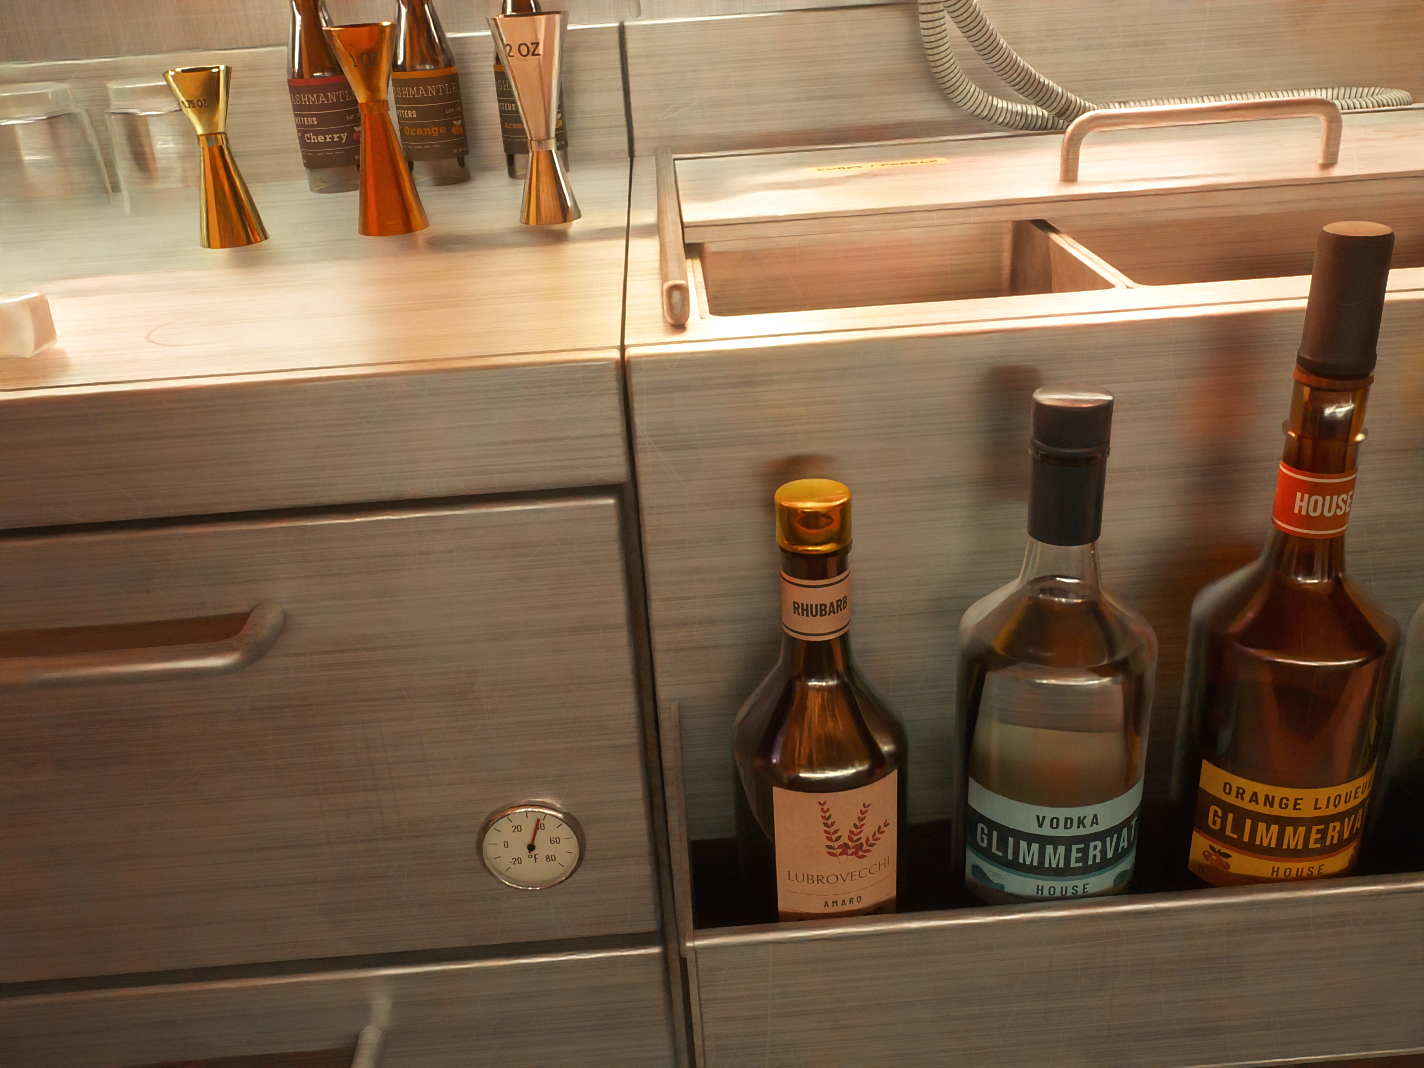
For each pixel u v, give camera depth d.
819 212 0.683
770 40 0.973
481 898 0.657
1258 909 0.551
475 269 0.688
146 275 0.723
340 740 0.611
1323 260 0.475
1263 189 0.689
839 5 0.985
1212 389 0.551
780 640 0.596
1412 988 0.577
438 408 0.538
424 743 0.614
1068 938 0.553
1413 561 0.594
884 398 0.546
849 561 0.580
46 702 0.594
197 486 0.548
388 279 0.679
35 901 0.644
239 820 0.628
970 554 0.581
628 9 0.979
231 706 0.600
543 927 0.668
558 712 0.610
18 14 0.960
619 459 0.552
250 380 0.531
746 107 0.994
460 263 0.703
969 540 0.578
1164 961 0.562
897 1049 0.578
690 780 0.629
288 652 0.588
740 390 0.541
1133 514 0.576
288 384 0.530
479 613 0.584
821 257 0.746
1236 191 0.689
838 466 0.559
